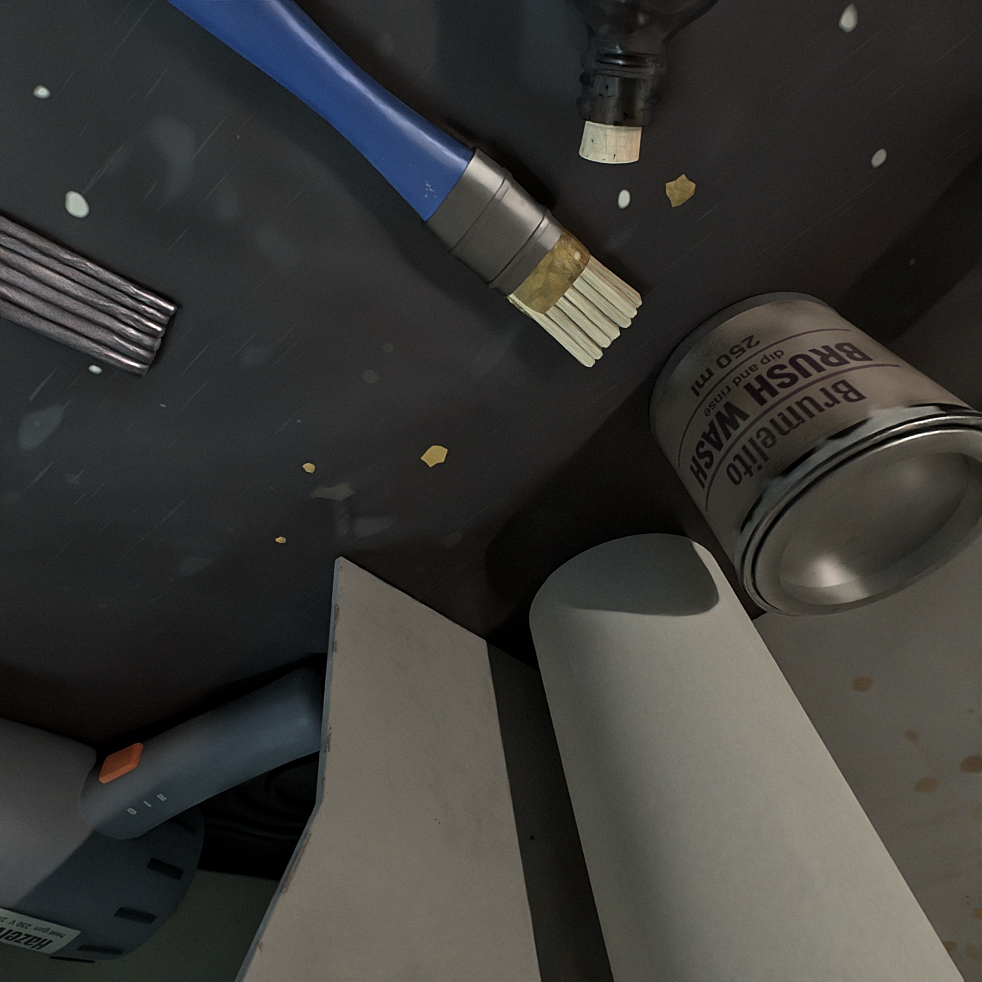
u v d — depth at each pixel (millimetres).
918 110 169
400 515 238
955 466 159
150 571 236
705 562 269
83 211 151
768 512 153
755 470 162
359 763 190
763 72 156
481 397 208
